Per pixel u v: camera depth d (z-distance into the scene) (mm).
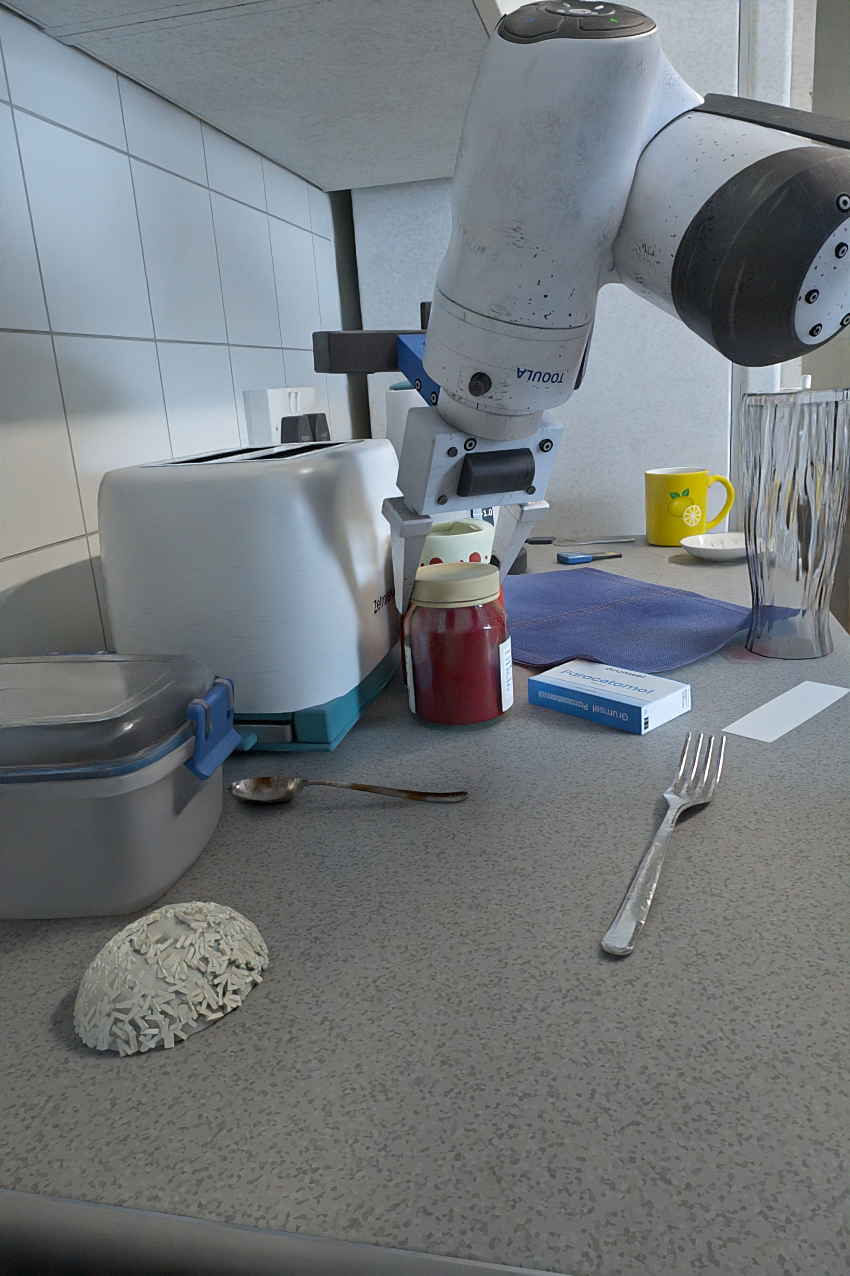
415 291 1258
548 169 401
